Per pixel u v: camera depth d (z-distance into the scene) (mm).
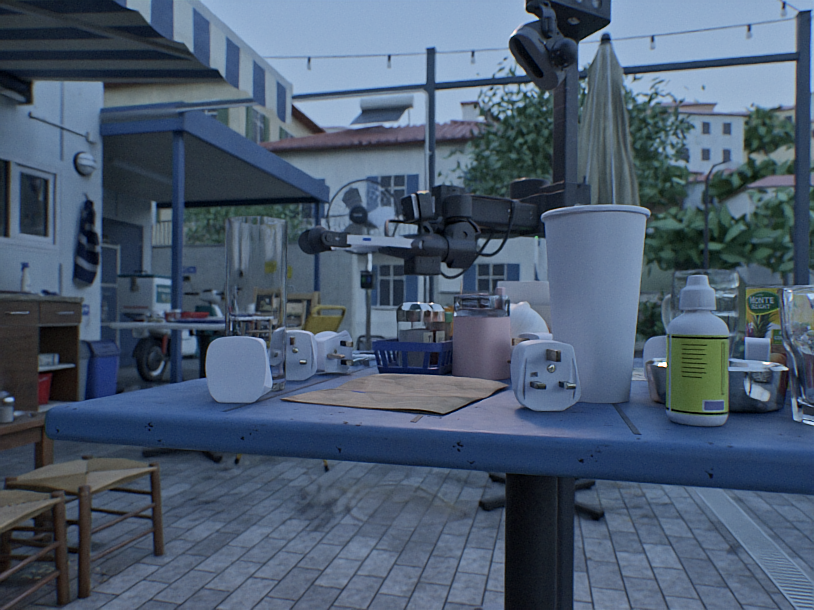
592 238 475
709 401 383
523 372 441
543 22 1023
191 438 409
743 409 438
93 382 4854
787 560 1942
